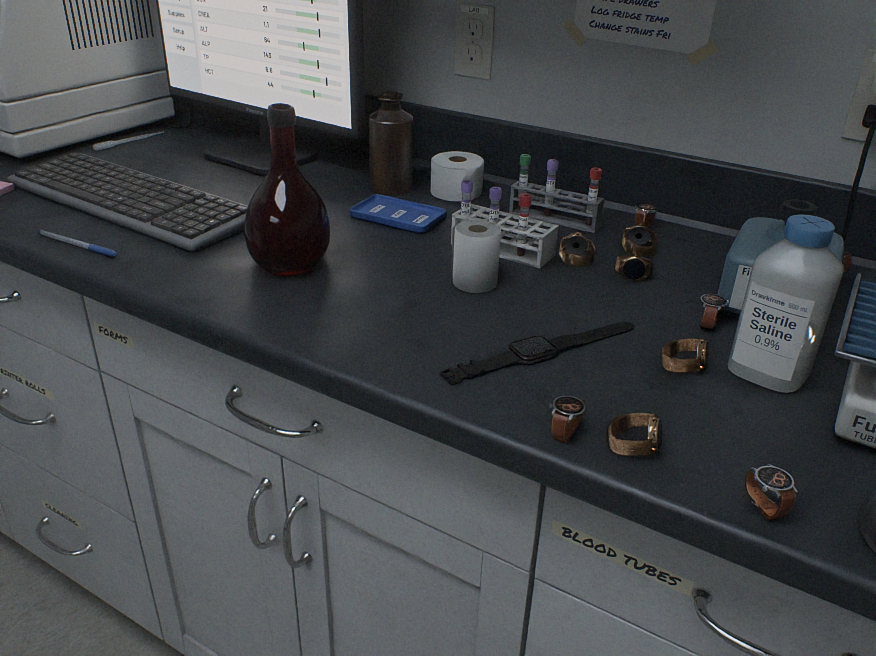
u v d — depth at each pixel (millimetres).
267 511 1046
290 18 1212
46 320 1148
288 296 939
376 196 1209
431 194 1248
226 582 1216
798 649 676
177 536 1239
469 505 824
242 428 992
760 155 1091
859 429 697
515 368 814
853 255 1062
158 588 1345
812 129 1042
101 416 1185
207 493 1128
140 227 1078
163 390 1055
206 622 1319
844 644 649
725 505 643
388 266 1017
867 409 687
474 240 921
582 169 1221
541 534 785
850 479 675
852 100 998
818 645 663
